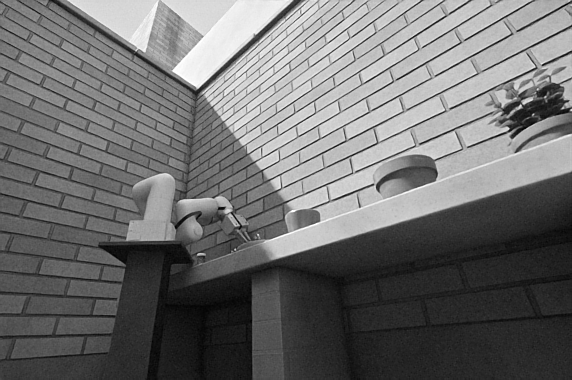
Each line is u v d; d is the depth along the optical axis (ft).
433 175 2.234
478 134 2.648
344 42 4.306
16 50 4.522
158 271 2.671
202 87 7.254
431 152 2.879
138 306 2.510
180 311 4.074
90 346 3.934
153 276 2.644
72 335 3.837
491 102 1.983
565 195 1.493
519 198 1.488
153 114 6.145
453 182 1.597
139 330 2.426
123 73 5.922
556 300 1.971
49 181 4.244
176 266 3.974
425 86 3.165
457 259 2.440
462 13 3.163
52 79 4.799
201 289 3.146
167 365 3.692
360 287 2.906
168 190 3.155
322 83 4.334
